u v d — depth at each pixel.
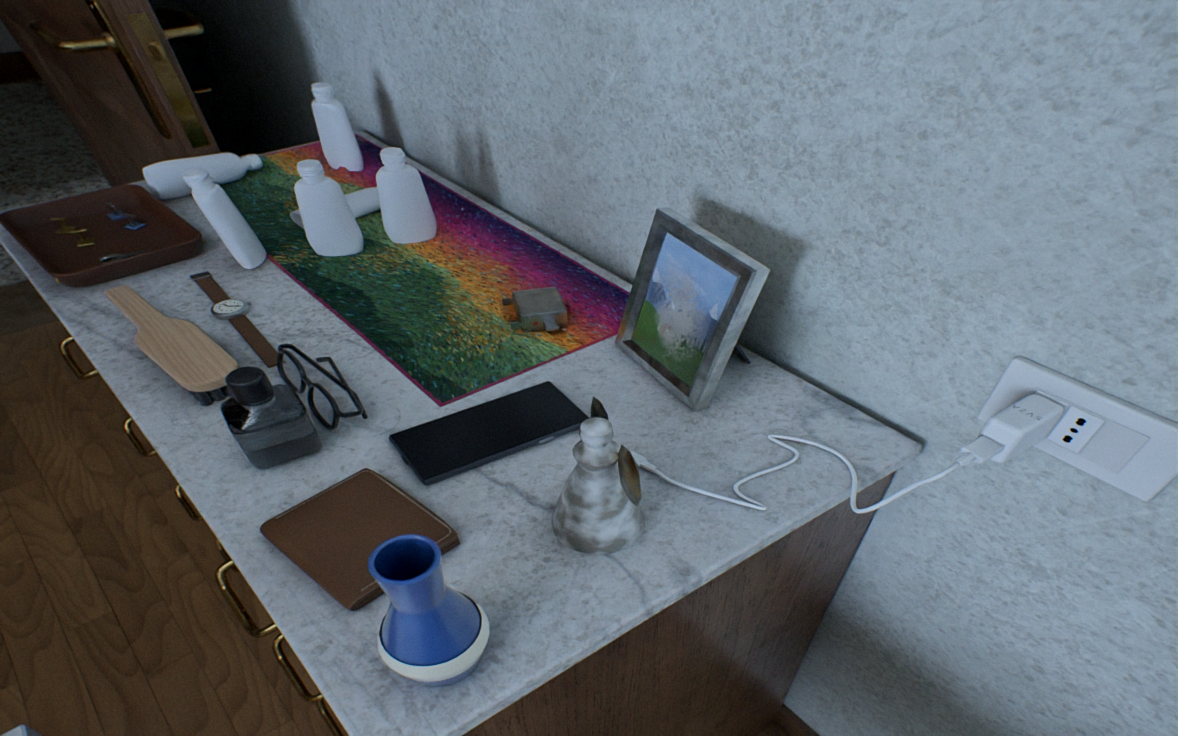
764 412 0.718
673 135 0.723
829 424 0.705
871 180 0.590
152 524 1.618
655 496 0.642
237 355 0.798
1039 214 0.512
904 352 0.656
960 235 0.560
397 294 0.878
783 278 0.714
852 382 0.722
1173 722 0.676
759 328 0.778
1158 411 0.527
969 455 0.546
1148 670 0.660
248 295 0.881
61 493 1.690
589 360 0.782
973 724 0.885
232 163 1.071
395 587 0.425
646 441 0.691
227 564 0.717
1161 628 0.626
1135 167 0.459
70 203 1.009
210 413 0.731
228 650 1.399
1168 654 0.636
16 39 1.702
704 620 0.705
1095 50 0.444
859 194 0.604
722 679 0.892
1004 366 0.593
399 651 0.481
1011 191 0.517
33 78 3.573
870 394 0.713
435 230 0.966
